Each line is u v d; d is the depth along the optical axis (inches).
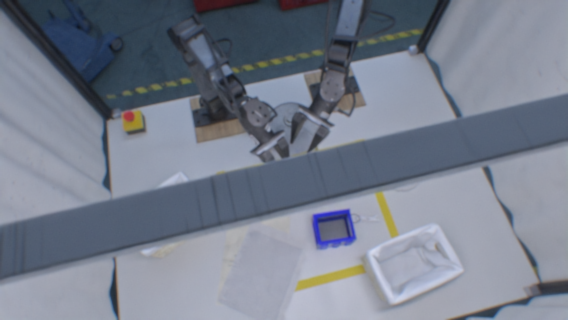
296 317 42.44
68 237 8.76
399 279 43.31
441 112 53.23
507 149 9.55
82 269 38.21
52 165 36.79
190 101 54.05
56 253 8.61
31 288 30.18
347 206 47.72
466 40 48.06
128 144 51.75
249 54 102.89
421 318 42.24
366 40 104.37
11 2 33.32
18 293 28.41
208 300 43.30
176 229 8.81
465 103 51.65
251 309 42.80
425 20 107.12
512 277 43.92
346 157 9.52
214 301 43.25
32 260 8.56
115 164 50.53
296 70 100.48
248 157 50.71
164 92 98.11
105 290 43.00
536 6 36.40
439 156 9.50
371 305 42.86
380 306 42.81
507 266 44.44
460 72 50.42
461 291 43.36
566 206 37.66
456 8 48.03
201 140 51.43
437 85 55.12
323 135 36.07
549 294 76.59
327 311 42.66
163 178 49.61
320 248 44.60
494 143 9.63
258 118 34.15
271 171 9.39
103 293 42.41
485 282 43.73
